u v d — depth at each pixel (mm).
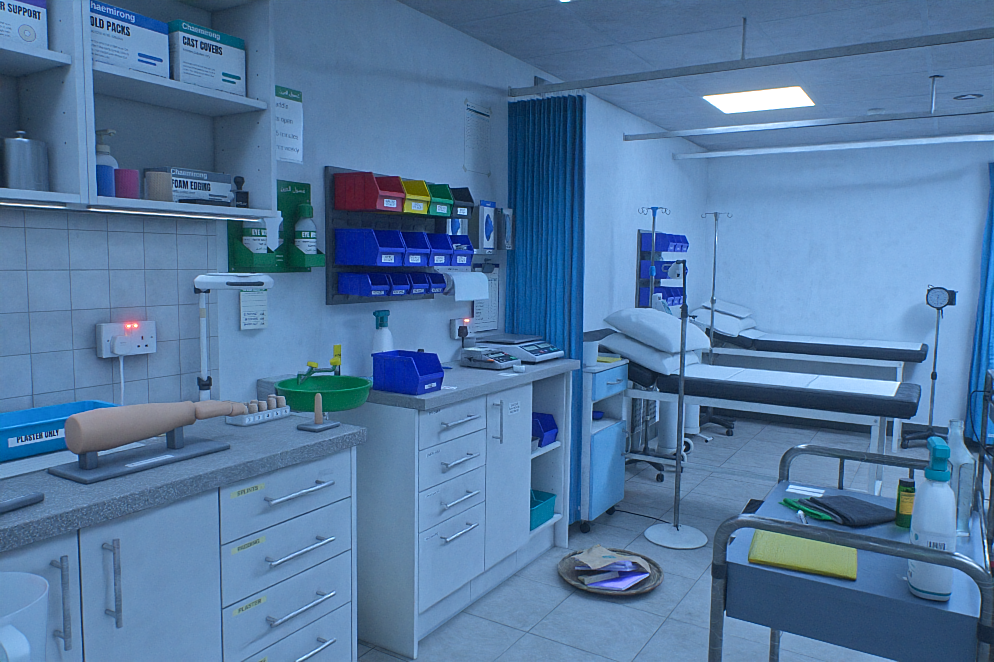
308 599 1823
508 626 2714
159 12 1955
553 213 3408
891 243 5731
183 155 2042
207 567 1562
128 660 1420
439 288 2865
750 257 6302
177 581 1502
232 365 2266
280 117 2359
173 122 2010
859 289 5874
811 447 1829
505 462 2917
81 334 1855
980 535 1507
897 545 1193
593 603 2904
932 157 5545
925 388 5681
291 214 2419
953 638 1180
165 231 2035
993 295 5123
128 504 1357
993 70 3692
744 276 6340
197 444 1670
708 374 3900
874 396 3327
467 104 3250
